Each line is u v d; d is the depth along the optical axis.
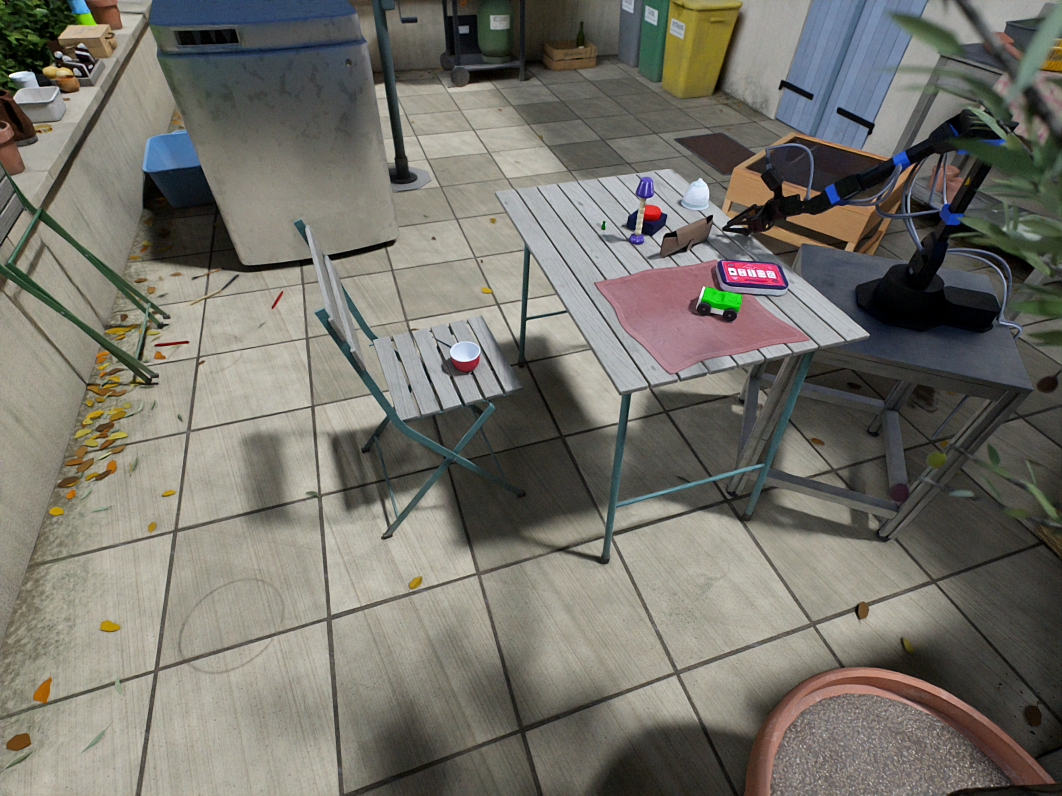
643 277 1.365
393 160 3.560
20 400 1.697
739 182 2.495
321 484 1.788
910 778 0.928
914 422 2.032
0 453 1.567
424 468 1.841
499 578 1.573
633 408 2.053
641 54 4.844
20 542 1.568
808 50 3.778
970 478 1.859
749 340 1.201
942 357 1.293
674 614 1.512
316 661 1.410
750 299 1.309
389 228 2.741
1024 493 1.819
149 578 1.558
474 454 1.886
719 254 1.451
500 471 1.738
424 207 3.124
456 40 4.391
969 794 0.734
